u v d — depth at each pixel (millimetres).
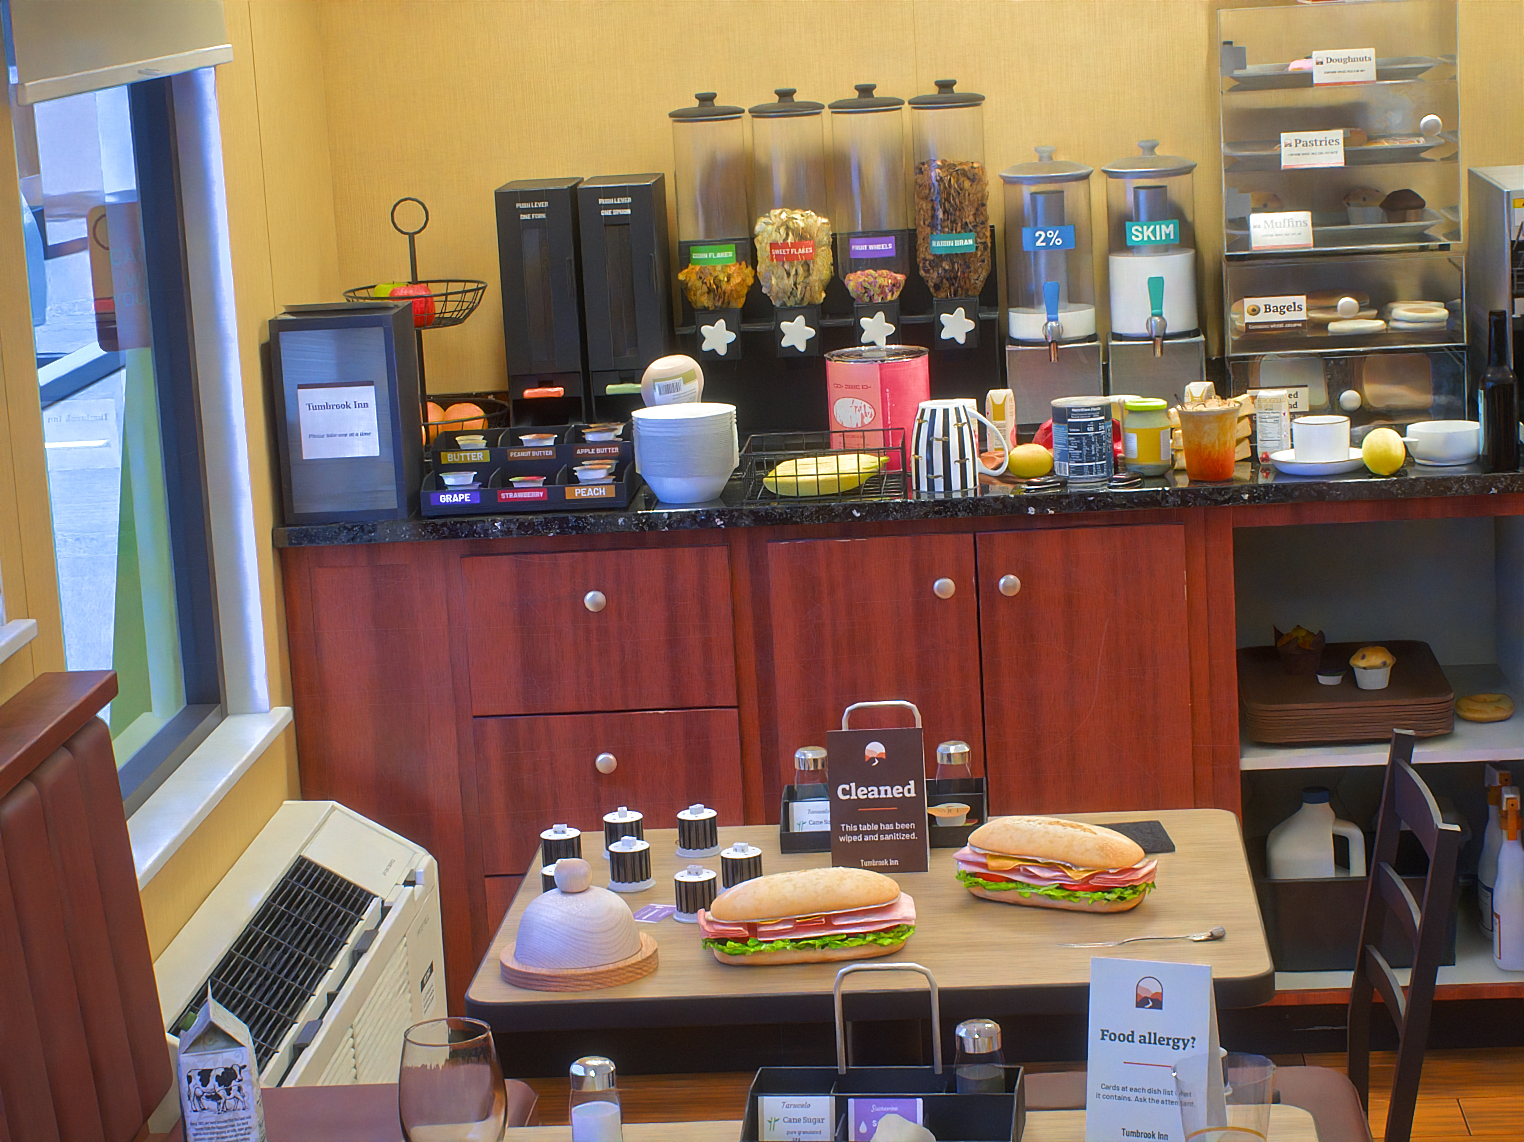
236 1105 3381
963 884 3552
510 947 3361
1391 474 4946
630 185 5338
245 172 4982
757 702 5092
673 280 5587
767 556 5031
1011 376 5544
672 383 5249
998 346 5475
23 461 3834
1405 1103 3315
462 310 5397
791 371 5568
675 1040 5274
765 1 5492
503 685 5094
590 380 5408
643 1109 5133
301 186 5361
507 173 5573
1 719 3629
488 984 3309
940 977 3249
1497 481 4906
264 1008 4244
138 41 4345
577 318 5384
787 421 5584
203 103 4822
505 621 5075
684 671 5071
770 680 5084
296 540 5044
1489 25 5422
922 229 5423
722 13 5500
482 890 5176
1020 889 3448
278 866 4692
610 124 5546
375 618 5110
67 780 3667
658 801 5111
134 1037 3793
